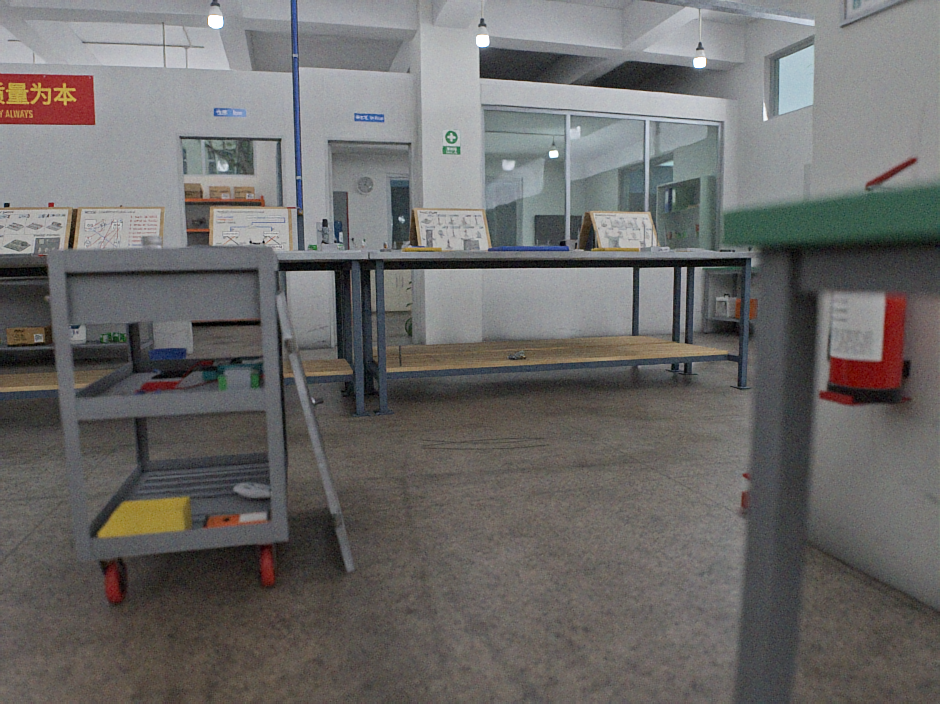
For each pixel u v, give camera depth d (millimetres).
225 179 9882
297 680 1151
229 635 1299
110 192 5796
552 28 6644
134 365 1881
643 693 1102
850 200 503
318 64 8559
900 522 1410
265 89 6049
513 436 2903
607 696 1097
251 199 9507
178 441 2867
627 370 4792
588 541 1753
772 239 592
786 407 630
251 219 3685
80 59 7281
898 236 464
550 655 1224
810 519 1677
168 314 1353
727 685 1115
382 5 6164
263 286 1367
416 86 6424
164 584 1518
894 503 1424
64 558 1653
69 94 5601
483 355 4032
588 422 3152
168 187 5925
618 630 1307
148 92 5780
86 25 6884
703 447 2669
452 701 1092
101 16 5659
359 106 6300
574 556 1661
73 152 5672
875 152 1430
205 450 2715
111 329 5937
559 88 6824
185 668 1183
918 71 1309
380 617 1372
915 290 491
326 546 1740
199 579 1546
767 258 638
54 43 6421
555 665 1192
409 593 1477
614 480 2267
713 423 3087
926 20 1280
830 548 1612
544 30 6623
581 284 7158
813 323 627
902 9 1332
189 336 6127
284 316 1472
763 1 6562
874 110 1424
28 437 2944
